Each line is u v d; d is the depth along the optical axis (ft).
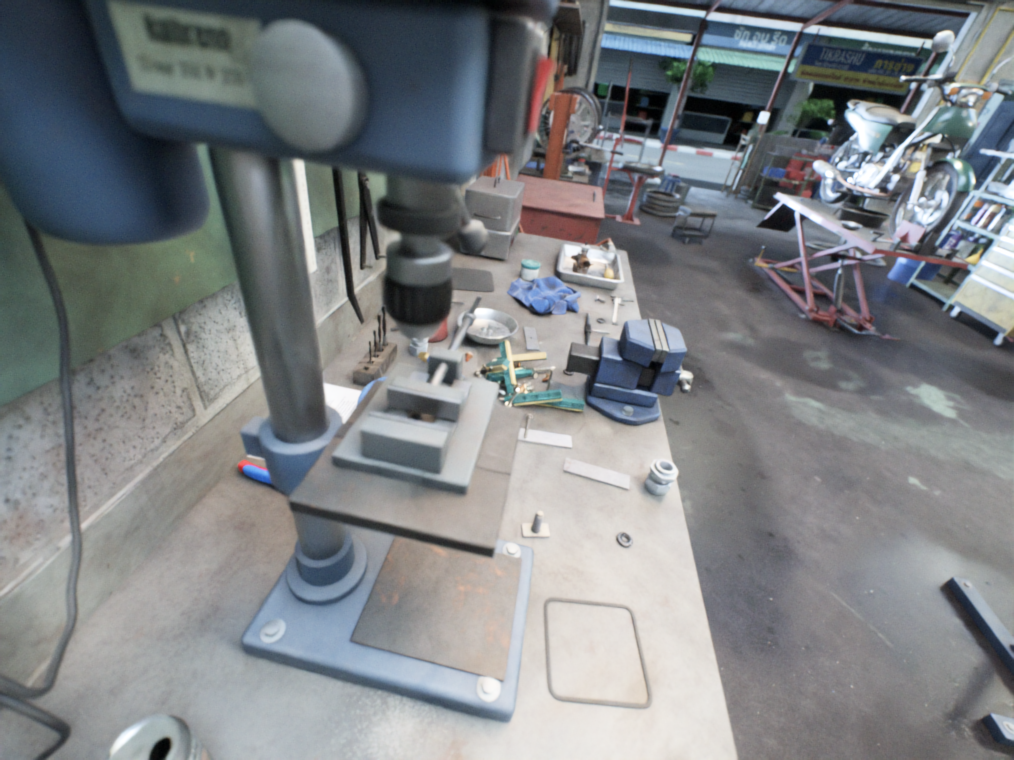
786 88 49.453
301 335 1.036
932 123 9.758
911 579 5.465
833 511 6.266
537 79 0.673
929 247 9.758
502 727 1.420
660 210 20.538
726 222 21.339
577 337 3.695
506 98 0.641
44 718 0.983
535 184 8.358
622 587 1.873
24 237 1.051
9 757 1.229
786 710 4.091
